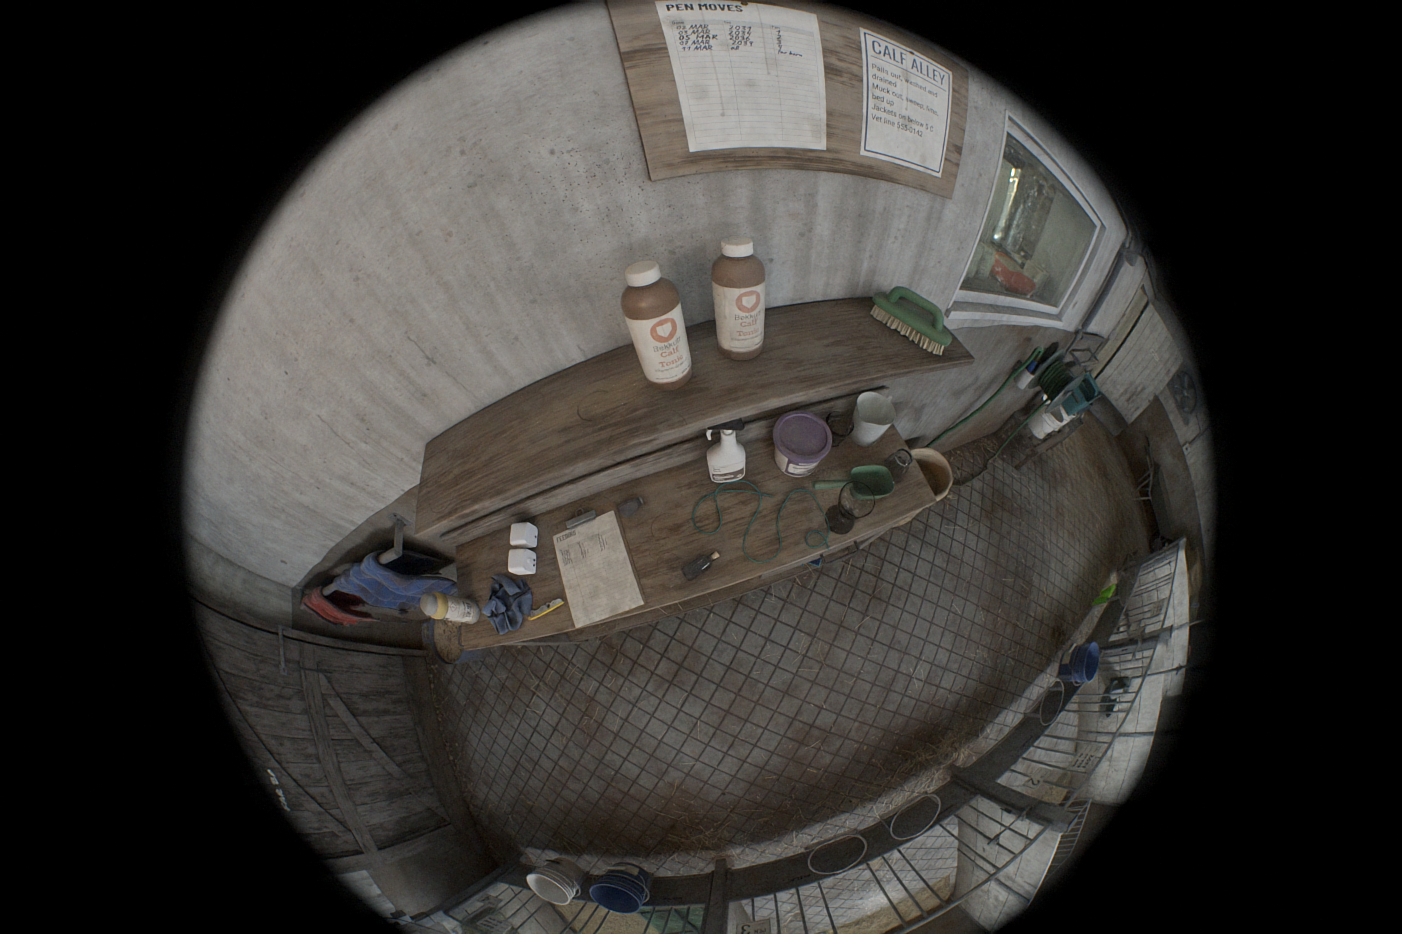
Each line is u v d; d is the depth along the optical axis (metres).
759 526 0.849
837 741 1.252
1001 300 0.572
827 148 0.225
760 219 0.359
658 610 1.417
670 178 0.272
